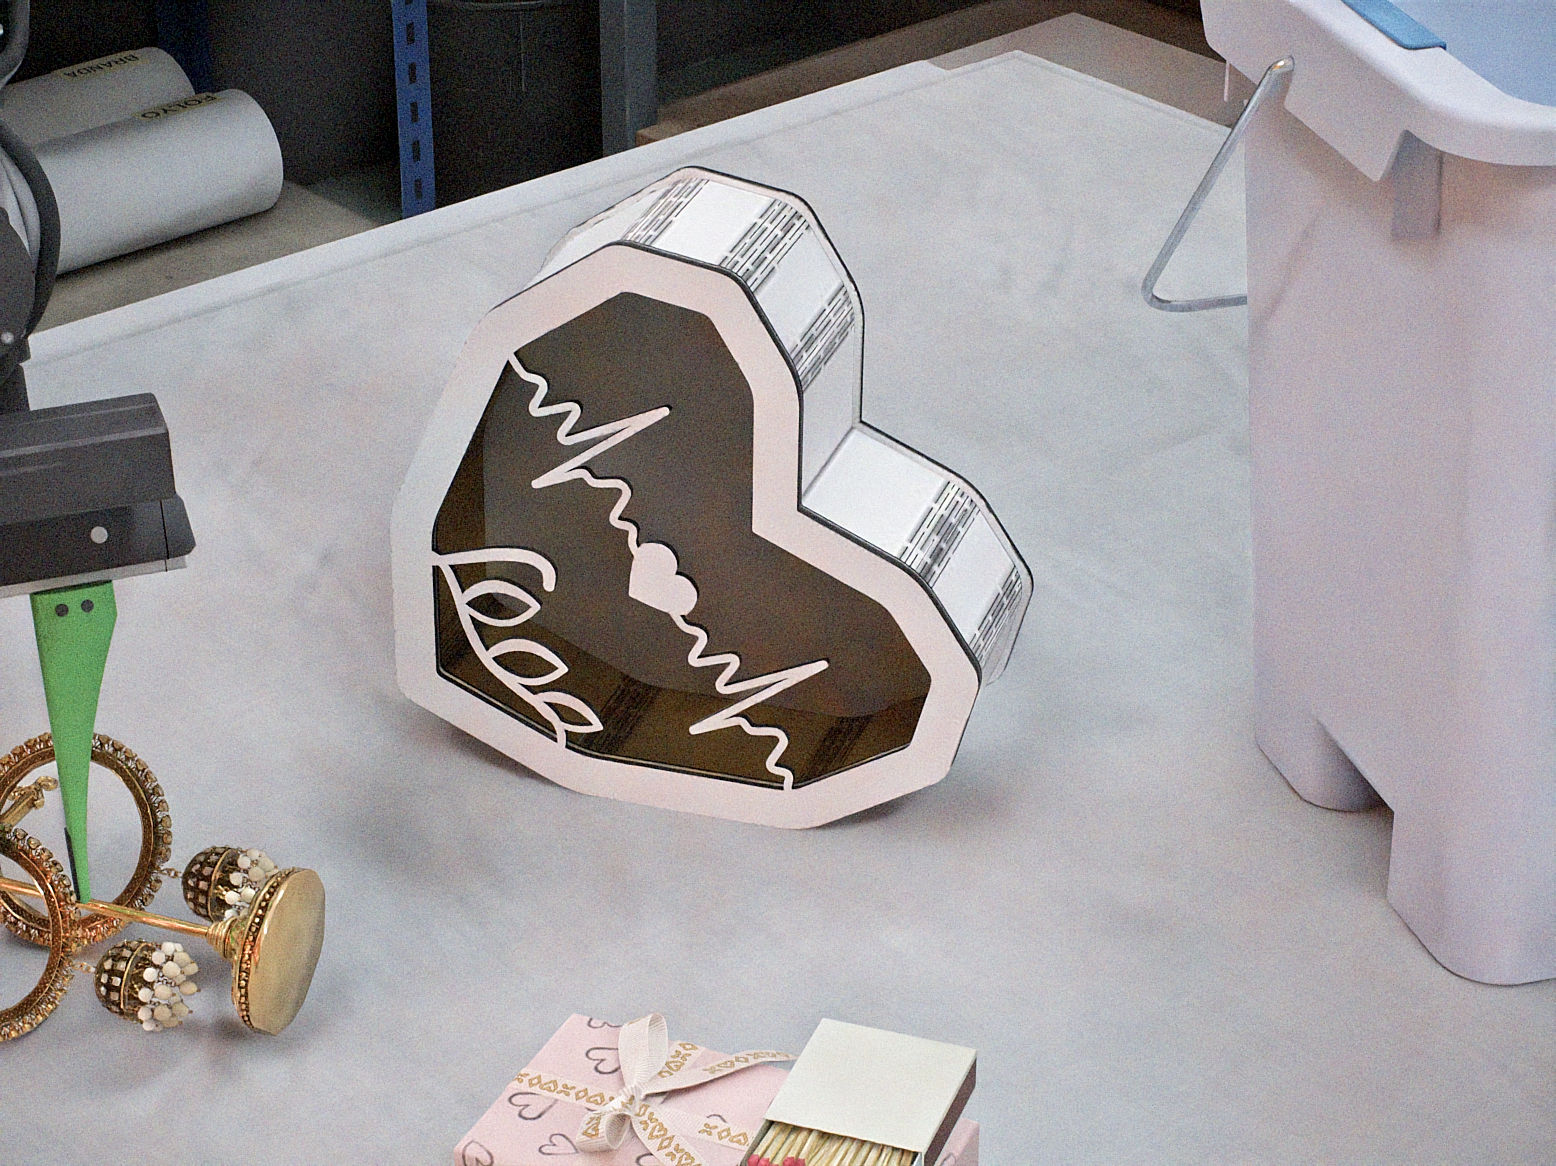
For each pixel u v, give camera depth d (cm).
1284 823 140.2
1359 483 130.3
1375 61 117.3
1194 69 360.1
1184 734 146.1
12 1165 121.3
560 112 362.2
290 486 165.6
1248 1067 126.1
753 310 129.9
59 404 173.2
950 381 175.5
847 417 139.0
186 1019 128.7
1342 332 129.2
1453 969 130.9
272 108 377.7
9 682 149.8
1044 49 365.2
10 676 150.2
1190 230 192.1
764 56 419.5
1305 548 136.3
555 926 133.9
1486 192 116.2
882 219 193.4
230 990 130.2
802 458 132.7
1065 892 135.9
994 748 145.1
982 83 211.5
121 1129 123.0
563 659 139.6
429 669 141.6
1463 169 117.4
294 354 178.2
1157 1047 127.2
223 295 185.3
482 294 184.7
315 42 378.5
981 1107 124.1
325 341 179.6
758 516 133.7
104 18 359.6
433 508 138.1
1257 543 140.9
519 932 133.5
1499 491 120.5
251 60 373.7
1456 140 113.4
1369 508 129.8
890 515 136.0
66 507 117.1
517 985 130.5
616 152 350.6
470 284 185.8
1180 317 182.2
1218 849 138.5
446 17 356.2
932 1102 113.3
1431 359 122.4
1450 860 128.9
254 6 371.5
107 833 139.5
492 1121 115.0
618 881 136.6
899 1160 111.5
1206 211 194.4
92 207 333.1
